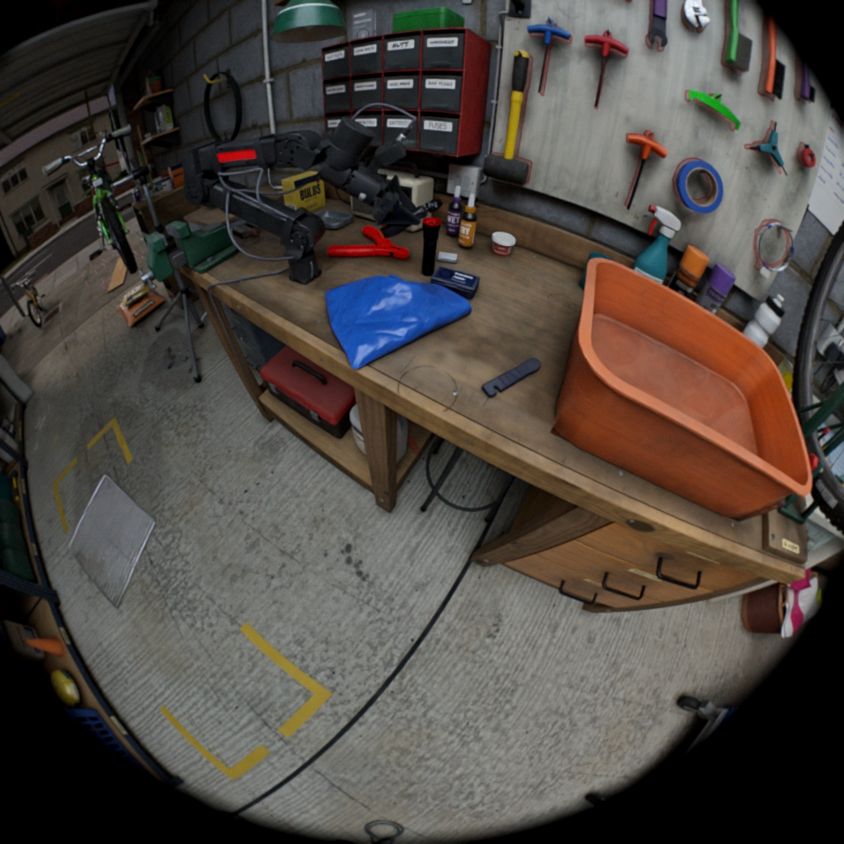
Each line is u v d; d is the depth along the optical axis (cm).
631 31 24.2
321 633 71.4
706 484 21.7
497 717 44.8
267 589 81.0
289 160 40.7
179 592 71.4
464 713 47.9
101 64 67.8
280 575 85.9
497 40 43.8
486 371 43.5
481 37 40.7
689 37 16.4
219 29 69.6
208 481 109.9
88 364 153.8
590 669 51.9
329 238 75.9
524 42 39.1
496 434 35.9
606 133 43.4
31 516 62.3
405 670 62.4
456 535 100.6
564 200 62.1
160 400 138.7
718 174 29.3
